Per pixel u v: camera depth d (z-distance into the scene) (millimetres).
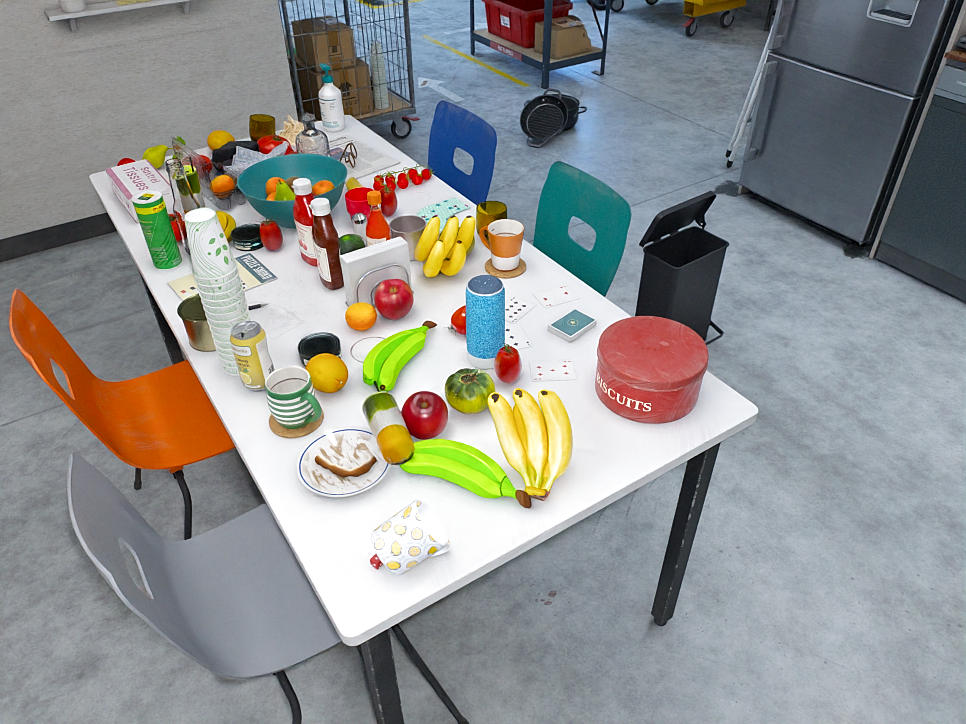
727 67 5127
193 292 1694
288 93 3529
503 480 1218
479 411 1350
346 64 3824
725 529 2075
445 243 1648
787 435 2358
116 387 1867
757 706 1689
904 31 2681
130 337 2797
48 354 1621
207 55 3244
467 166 3933
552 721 1668
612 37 5700
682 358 1332
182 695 1723
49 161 3126
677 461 1294
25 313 1614
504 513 1196
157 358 2697
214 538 1522
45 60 2929
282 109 3554
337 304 1660
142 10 3019
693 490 1514
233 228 1882
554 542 2047
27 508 2160
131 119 3214
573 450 1303
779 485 2197
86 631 1853
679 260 2640
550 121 4156
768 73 3166
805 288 3003
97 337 2799
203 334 1502
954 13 2596
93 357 2705
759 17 6087
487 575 1967
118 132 3213
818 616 1863
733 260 3175
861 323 2815
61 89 3011
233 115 3443
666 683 1733
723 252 2498
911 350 2685
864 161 2986
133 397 1862
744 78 4950
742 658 1779
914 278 3052
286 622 1383
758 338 2750
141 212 1681
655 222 2363
